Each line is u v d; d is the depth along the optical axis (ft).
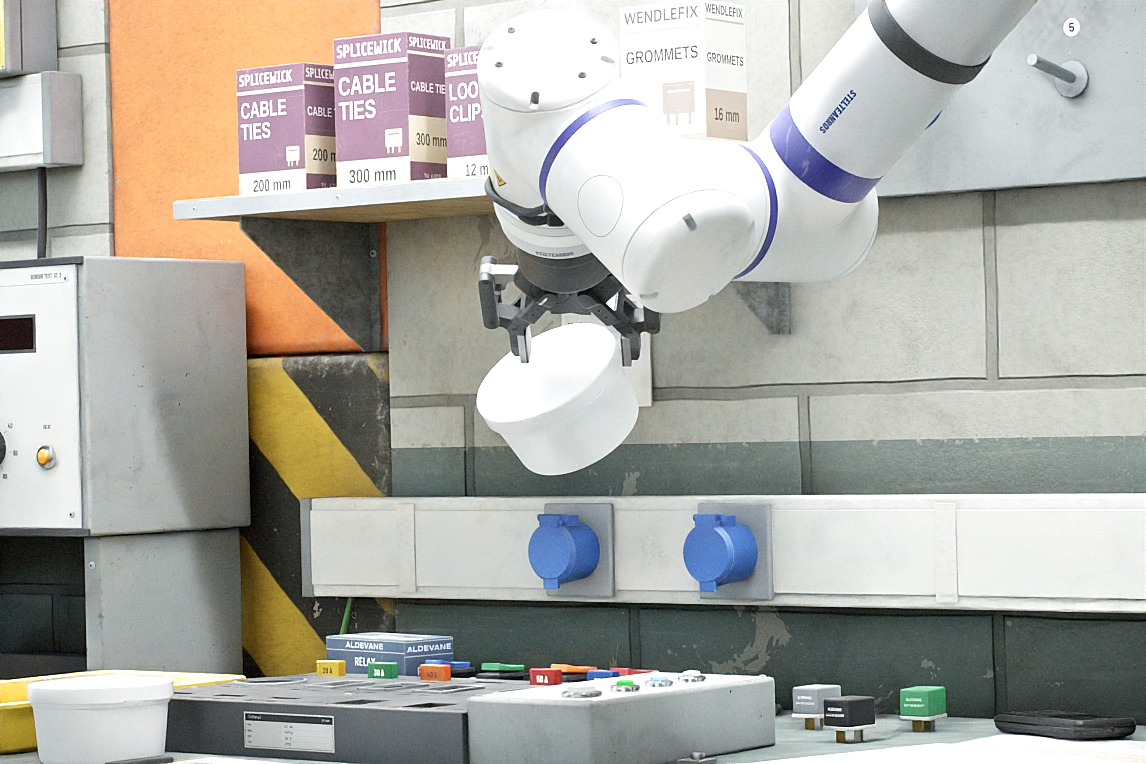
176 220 11.247
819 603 9.426
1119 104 8.915
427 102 9.998
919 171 9.314
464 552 10.246
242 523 10.902
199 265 10.766
